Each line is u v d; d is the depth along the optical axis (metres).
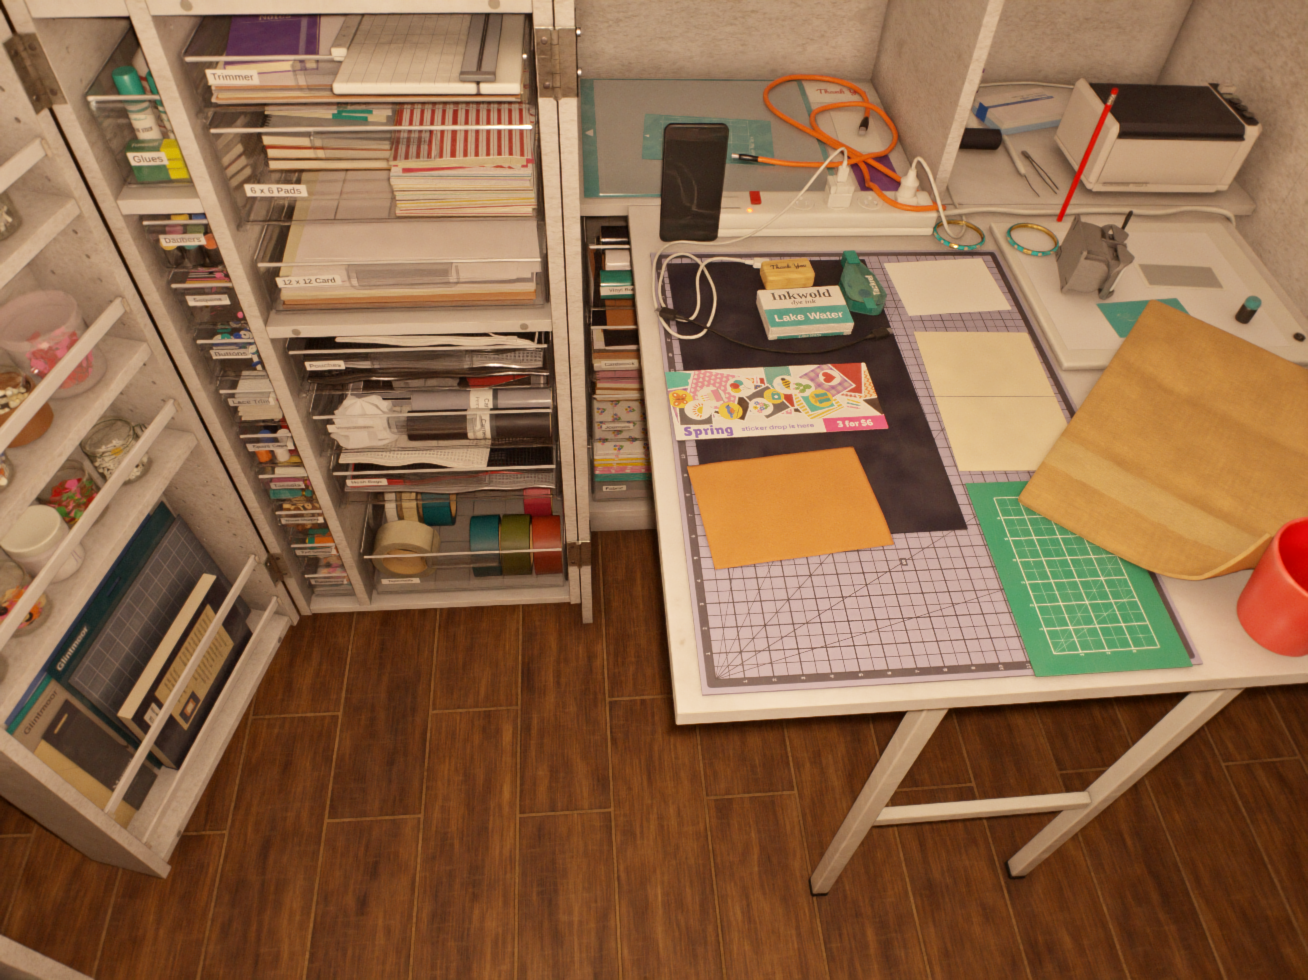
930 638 0.814
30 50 0.814
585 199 1.222
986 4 1.052
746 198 1.180
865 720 1.587
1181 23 1.439
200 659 1.303
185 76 0.879
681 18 1.377
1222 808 1.511
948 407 0.999
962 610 0.834
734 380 1.007
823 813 1.479
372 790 1.468
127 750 1.293
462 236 1.137
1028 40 1.445
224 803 1.442
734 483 0.911
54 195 0.913
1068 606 0.840
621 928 1.355
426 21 0.912
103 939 1.307
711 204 1.130
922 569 0.861
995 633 0.820
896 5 1.344
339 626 1.655
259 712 1.543
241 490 1.316
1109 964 1.350
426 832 1.430
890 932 1.368
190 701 1.368
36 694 1.130
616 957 1.329
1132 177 1.265
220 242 0.996
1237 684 0.817
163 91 0.860
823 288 1.087
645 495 1.765
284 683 1.579
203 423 1.950
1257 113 1.290
